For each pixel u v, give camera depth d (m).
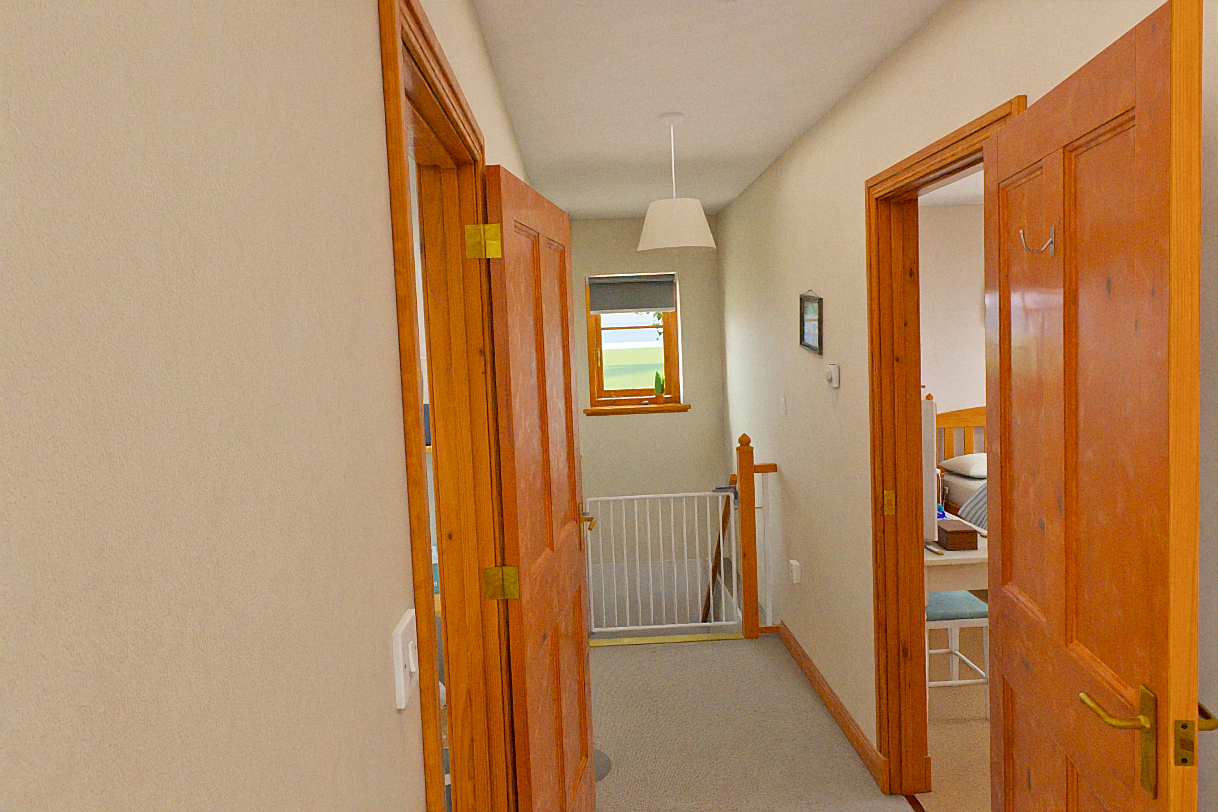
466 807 2.055
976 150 2.078
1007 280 1.829
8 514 0.333
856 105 2.951
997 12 1.961
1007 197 1.814
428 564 1.080
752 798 2.938
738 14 2.237
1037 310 1.658
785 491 4.262
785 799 2.923
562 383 2.641
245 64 0.597
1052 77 1.750
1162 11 1.130
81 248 0.390
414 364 1.057
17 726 0.333
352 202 0.868
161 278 0.463
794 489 4.075
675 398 6.191
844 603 3.352
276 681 0.603
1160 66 1.139
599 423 6.017
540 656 2.239
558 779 2.407
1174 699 1.167
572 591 2.630
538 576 2.192
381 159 1.009
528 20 2.216
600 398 6.193
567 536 2.581
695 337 5.994
